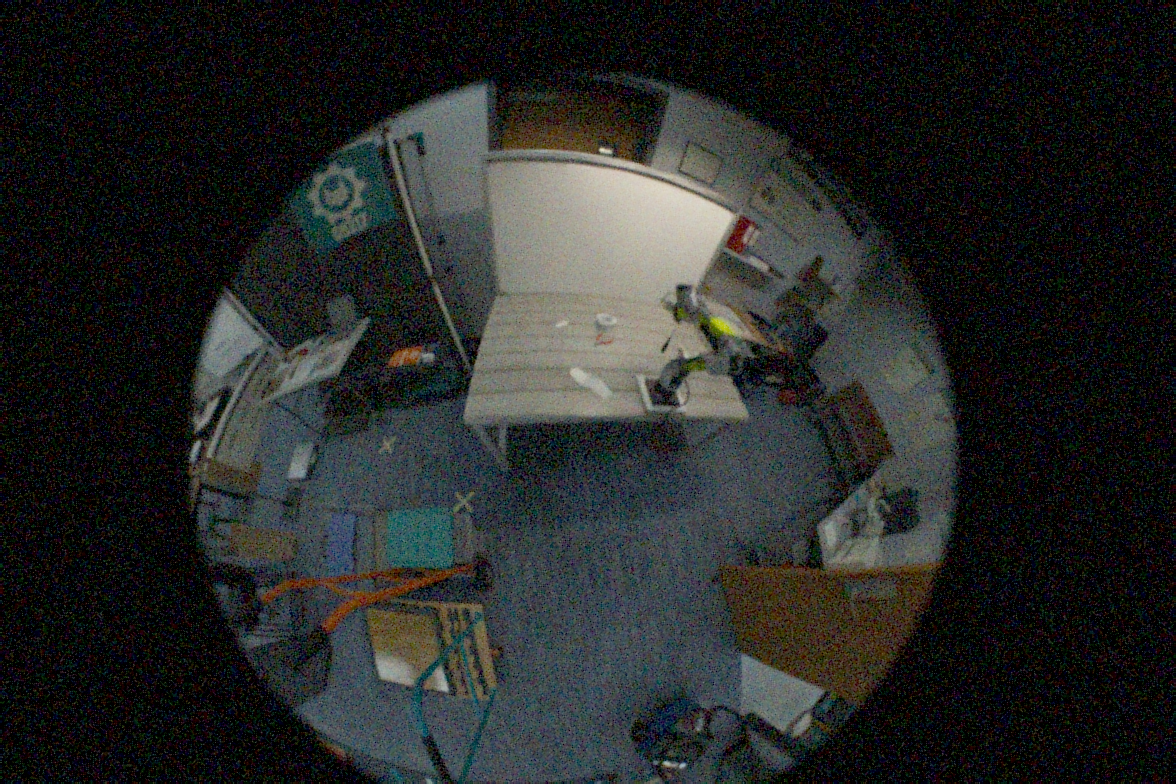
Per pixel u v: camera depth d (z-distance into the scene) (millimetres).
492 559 1181
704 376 961
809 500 1597
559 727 722
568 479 1441
